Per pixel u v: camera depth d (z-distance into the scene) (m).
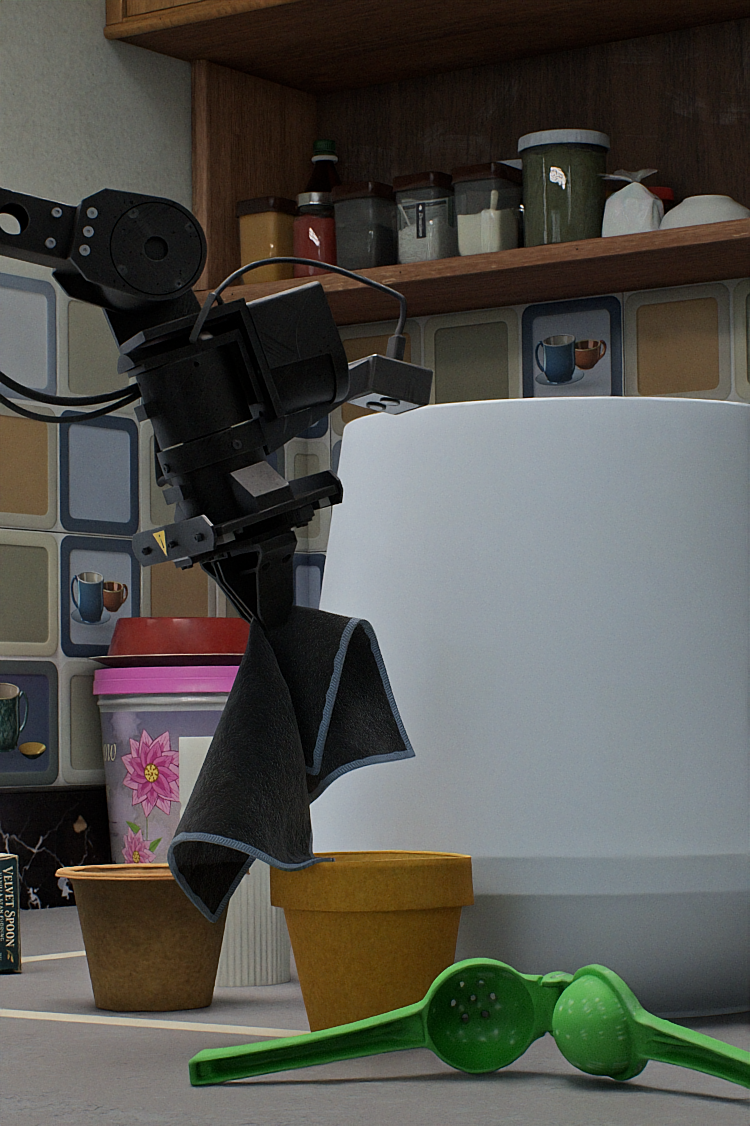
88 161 3.295
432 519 1.684
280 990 1.875
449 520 1.676
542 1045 1.535
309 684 1.560
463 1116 1.260
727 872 1.625
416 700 1.665
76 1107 1.306
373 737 1.569
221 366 1.537
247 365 1.544
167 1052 1.523
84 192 3.286
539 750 1.626
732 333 3.268
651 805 1.619
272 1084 1.381
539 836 1.616
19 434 3.161
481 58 3.464
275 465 3.572
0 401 1.520
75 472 3.240
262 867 1.918
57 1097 1.343
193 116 3.451
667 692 1.635
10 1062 1.487
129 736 3.090
